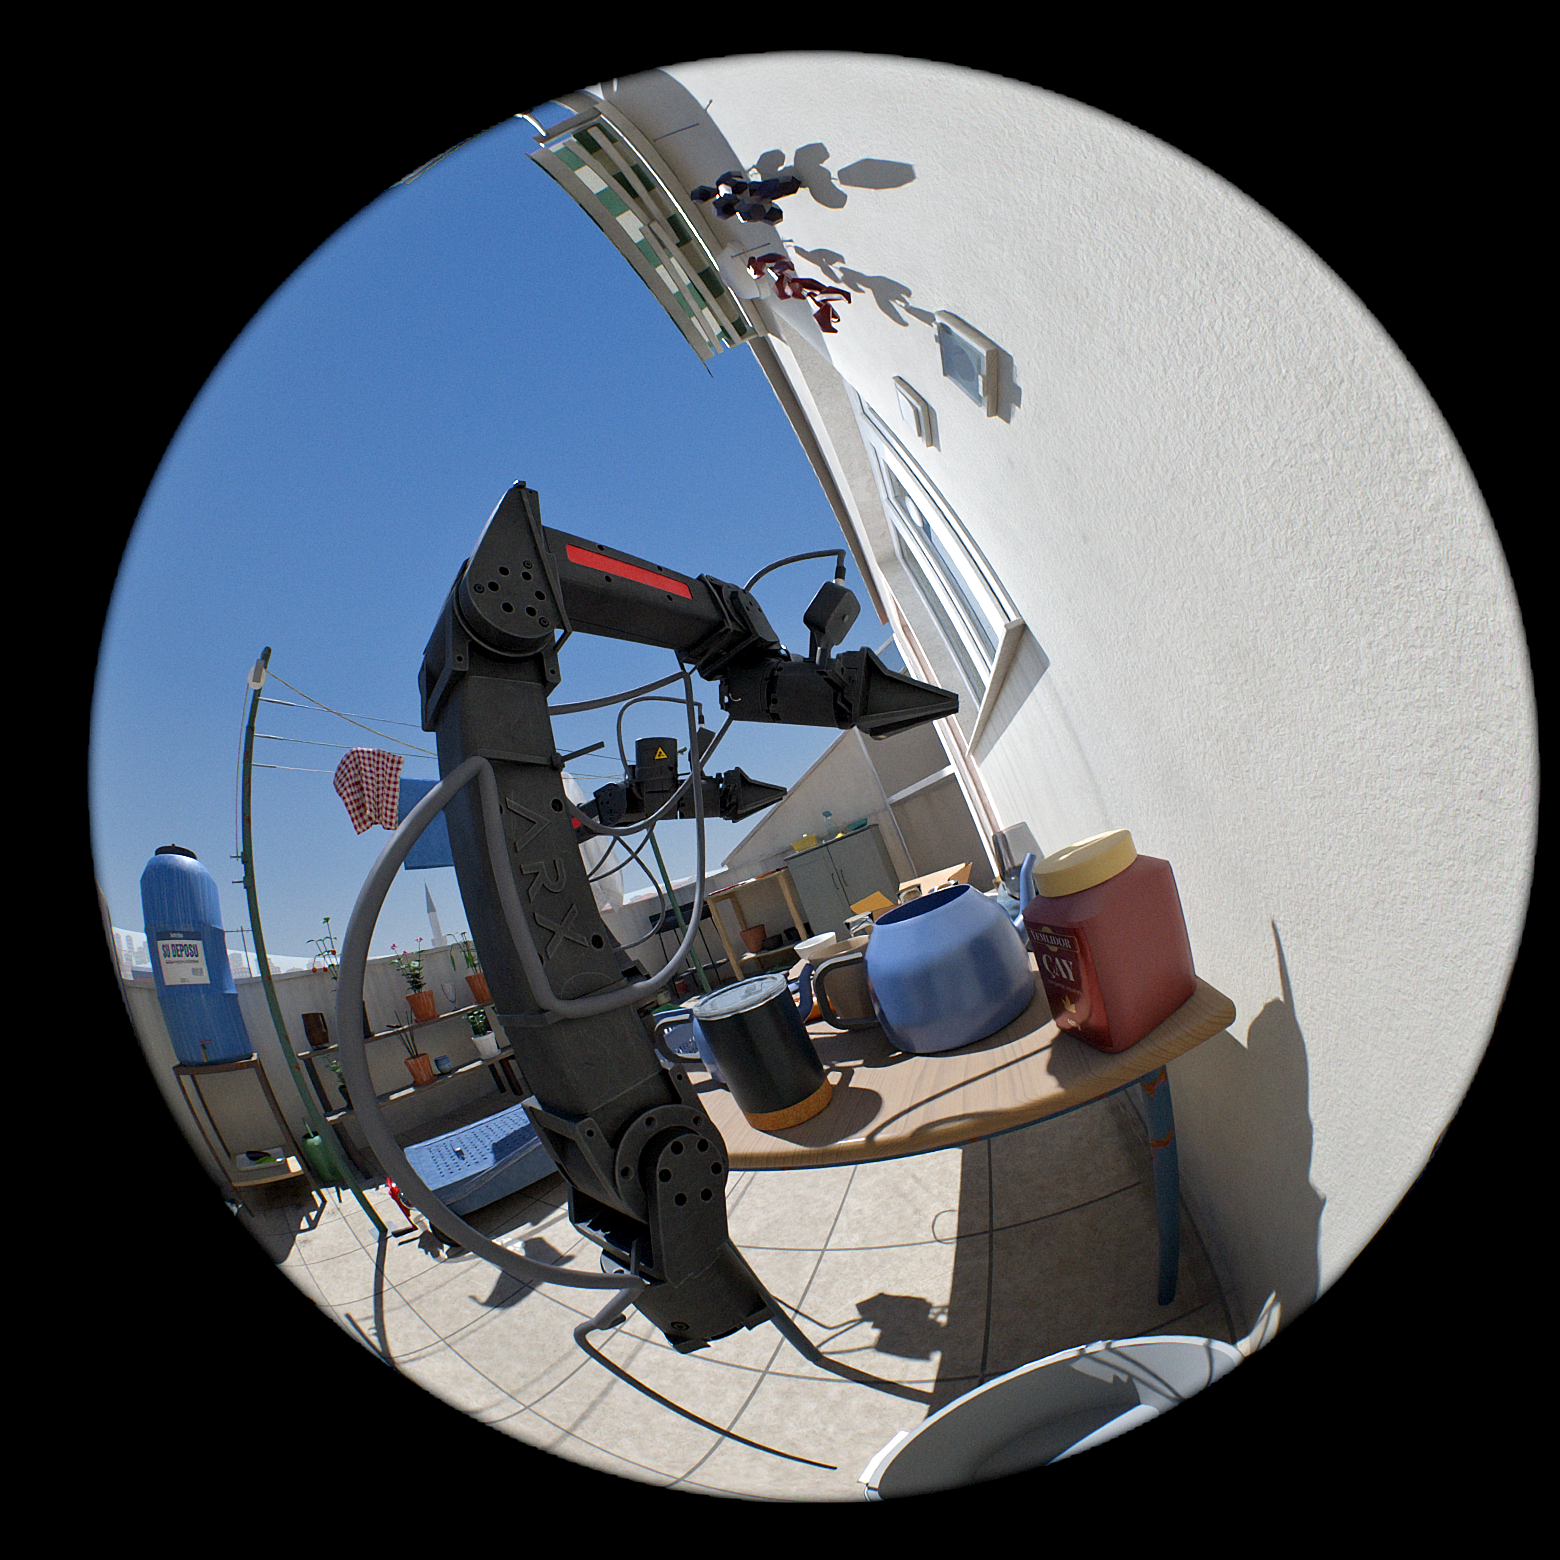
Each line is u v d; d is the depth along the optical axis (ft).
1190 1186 1.057
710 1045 1.087
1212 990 0.709
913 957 1.211
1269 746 0.562
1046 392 0.696
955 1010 1.127
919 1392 0.517
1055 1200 1.578
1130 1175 1.443
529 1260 0.173
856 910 8.555
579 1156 0.412
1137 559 0.778
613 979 0.534
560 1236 2.033
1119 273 0.256
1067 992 0.883
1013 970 1.179
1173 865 1.167
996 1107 0.775
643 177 1.016
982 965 1.157
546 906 0.499
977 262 0.496
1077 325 0.443
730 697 1.315
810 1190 2.548
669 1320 0.277
